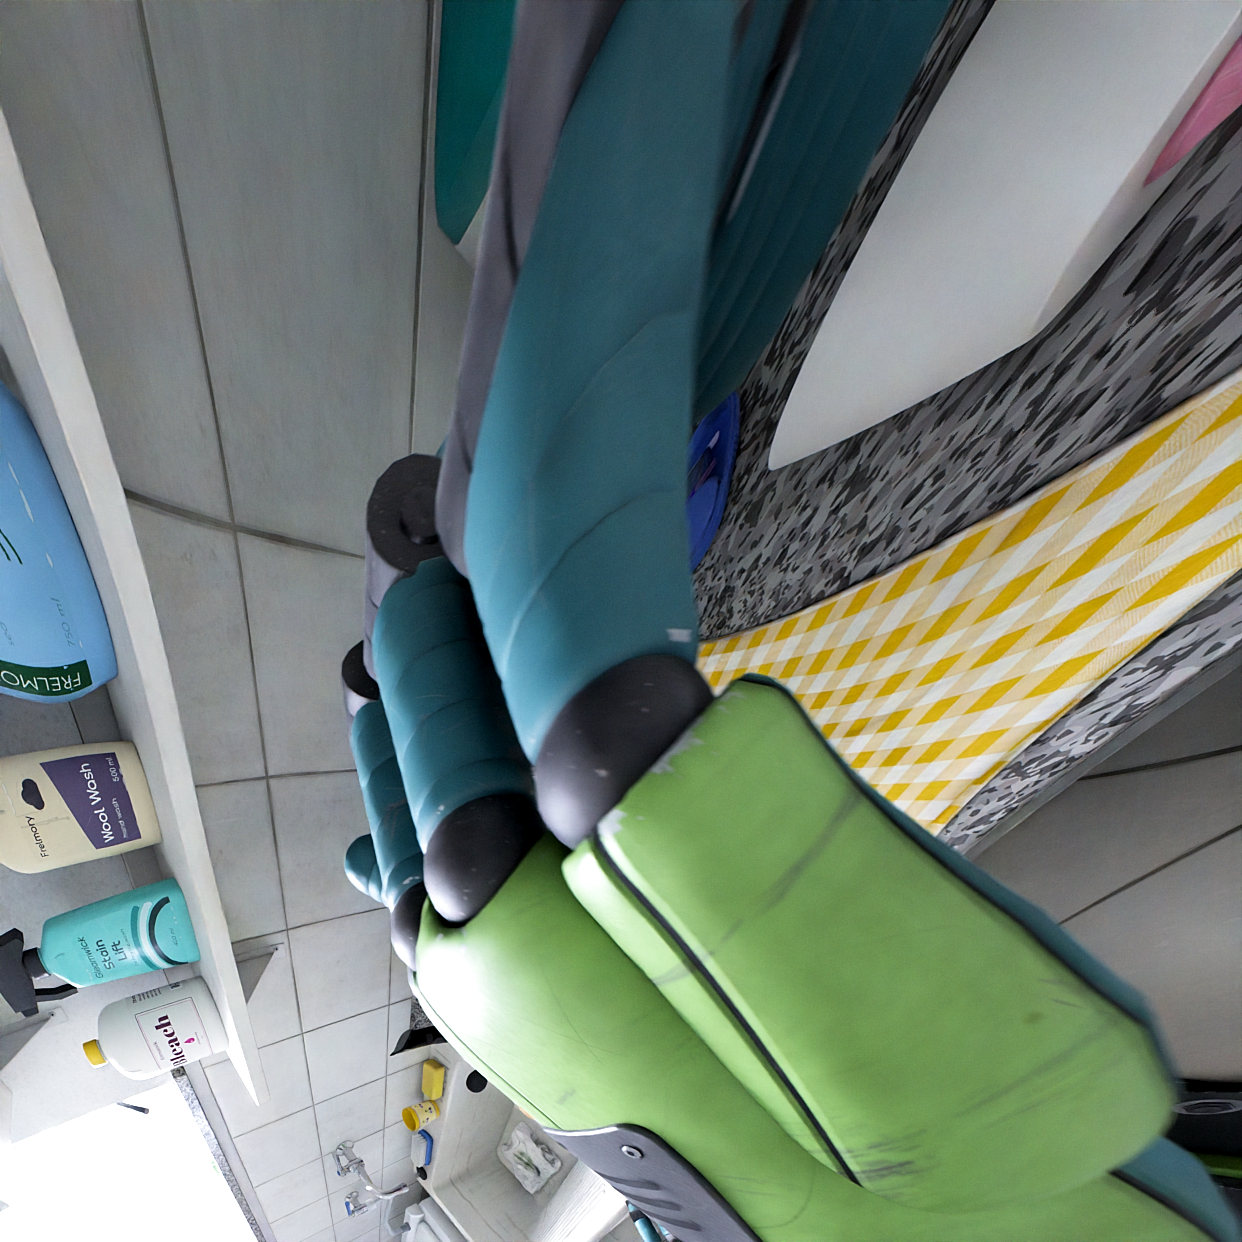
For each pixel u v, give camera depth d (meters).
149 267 0.237
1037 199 0.179
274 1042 0.740
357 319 0.273
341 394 0.281
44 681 0.227
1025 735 0.205
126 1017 0.446
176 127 0.231
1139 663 0.191
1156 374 0.186
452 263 0.284
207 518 0.281
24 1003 0.375
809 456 0.231
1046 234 0.179
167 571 0.287
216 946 0.357
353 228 0.261
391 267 0.272
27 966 0.349
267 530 0.298
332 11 0.242
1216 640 0.184
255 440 0.273
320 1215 1.292
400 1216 1.658
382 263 0.270
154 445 0.256
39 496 0.186
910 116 0.212
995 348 0.190
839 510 0.227
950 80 0.189
